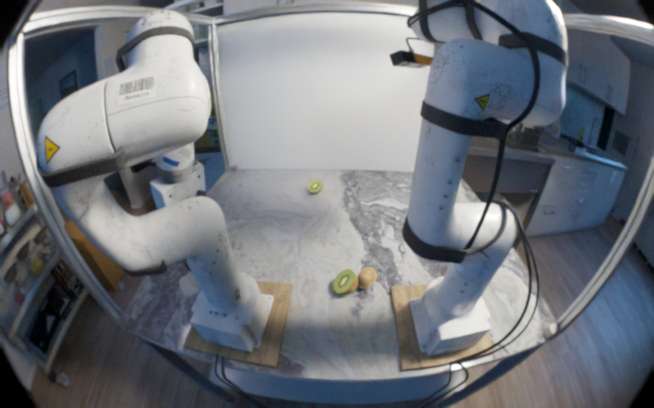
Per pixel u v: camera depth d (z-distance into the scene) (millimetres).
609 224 1757
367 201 839
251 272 565
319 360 382
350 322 455
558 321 334
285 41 776
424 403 805
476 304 374
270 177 995
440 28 265
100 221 158
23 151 134
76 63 1798
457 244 263
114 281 1217
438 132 207
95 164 111
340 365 373
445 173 215
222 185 941
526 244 259
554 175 1335
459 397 643
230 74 842
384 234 691
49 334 511
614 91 1023
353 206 814
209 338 366
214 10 1151
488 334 382
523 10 138
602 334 729
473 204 291
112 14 252
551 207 1494
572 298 1104
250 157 1038
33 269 529
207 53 1487
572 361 706
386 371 358
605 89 1052
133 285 1310
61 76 1817
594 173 1293
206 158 1282
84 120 97
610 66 903
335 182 955
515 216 271
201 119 164
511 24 147
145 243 243
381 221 743
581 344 768
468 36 251
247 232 695
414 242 278
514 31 150
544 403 577
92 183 128
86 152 105
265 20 727
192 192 450
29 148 148
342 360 382
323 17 724
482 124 188
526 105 173
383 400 690
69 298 810
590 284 265
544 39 135
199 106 156
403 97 876
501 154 216
